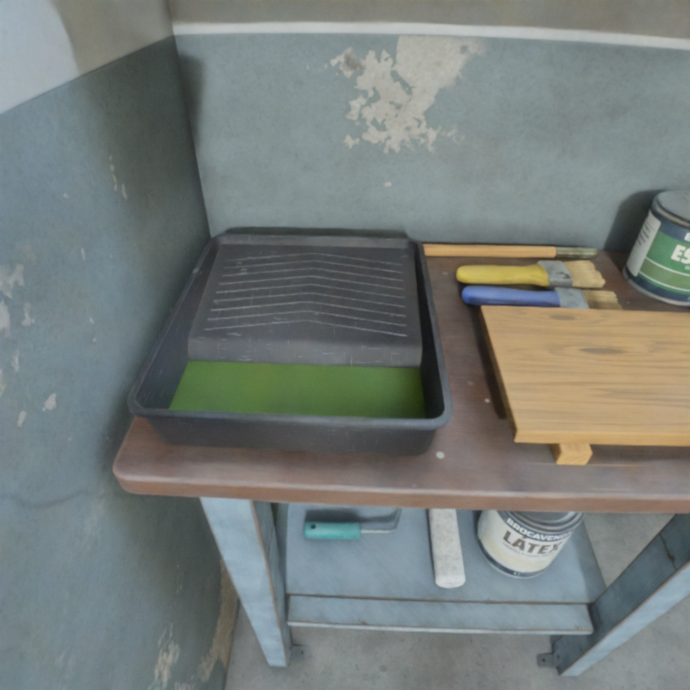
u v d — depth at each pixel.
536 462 0.453
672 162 0.677
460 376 0.543
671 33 0.569
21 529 0.347
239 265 0.634
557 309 0.579
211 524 0.575
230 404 0.498
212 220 0.780
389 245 0.660
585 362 0.506
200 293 0.595
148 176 0.550
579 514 0.802
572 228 0.757
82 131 0.410
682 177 0.690
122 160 0.486
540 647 1.020
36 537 0.365
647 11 0.556
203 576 0.809
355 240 0.658
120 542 0.507
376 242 0.659
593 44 0.584
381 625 0.836
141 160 0.529
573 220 0.748
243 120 0.672
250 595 0.723
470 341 0.590
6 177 0.320
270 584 0.690
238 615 1.075
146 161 0.542
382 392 0.512
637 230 0.753
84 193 0.419
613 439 0.438
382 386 0.519
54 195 0.376
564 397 0.467
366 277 0.618
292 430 0.432
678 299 0.645
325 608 0.859
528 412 0.452
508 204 0.737
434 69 0.616
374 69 0.620
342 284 0.609
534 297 0.629
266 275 0.621
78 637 0.423
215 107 0.661
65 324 0.400
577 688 0.956
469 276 0.673
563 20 0.571
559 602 0.863
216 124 0.677
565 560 0.924
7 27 0.311
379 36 0.594
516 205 0.737
